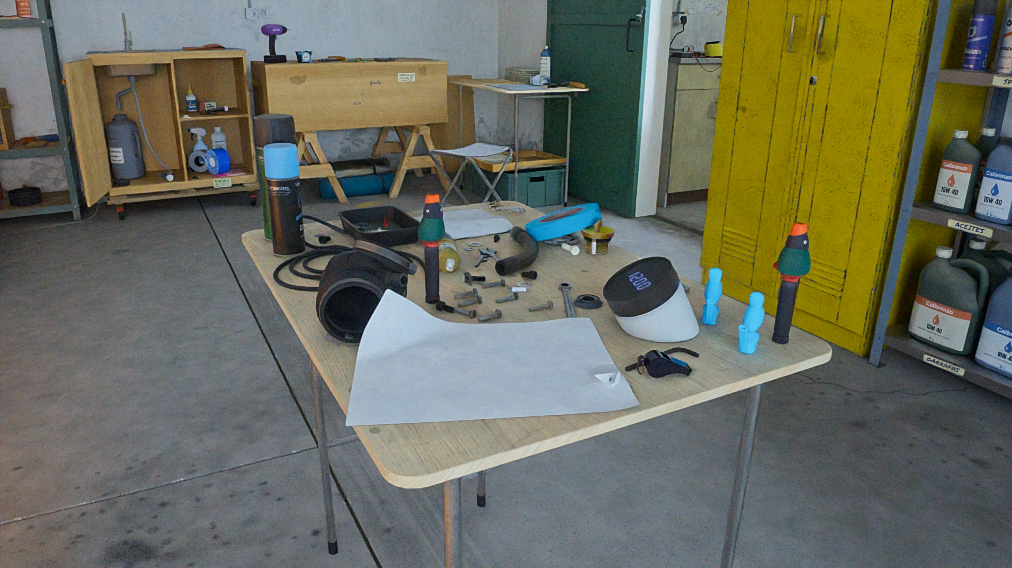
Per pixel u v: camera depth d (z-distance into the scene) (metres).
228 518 1.547
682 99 4.048
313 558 1.437
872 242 2.238
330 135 4.770
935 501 1.626
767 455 1.810
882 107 2.134
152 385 2.106
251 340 2.419
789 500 1.635
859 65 2.181
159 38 4.096
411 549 1.470
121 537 1.475
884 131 2.141
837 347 2.430
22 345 2.342
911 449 1.834
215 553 1.441
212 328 2.507
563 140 4.507
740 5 2.564
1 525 1.492
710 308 0.838
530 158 4.503
